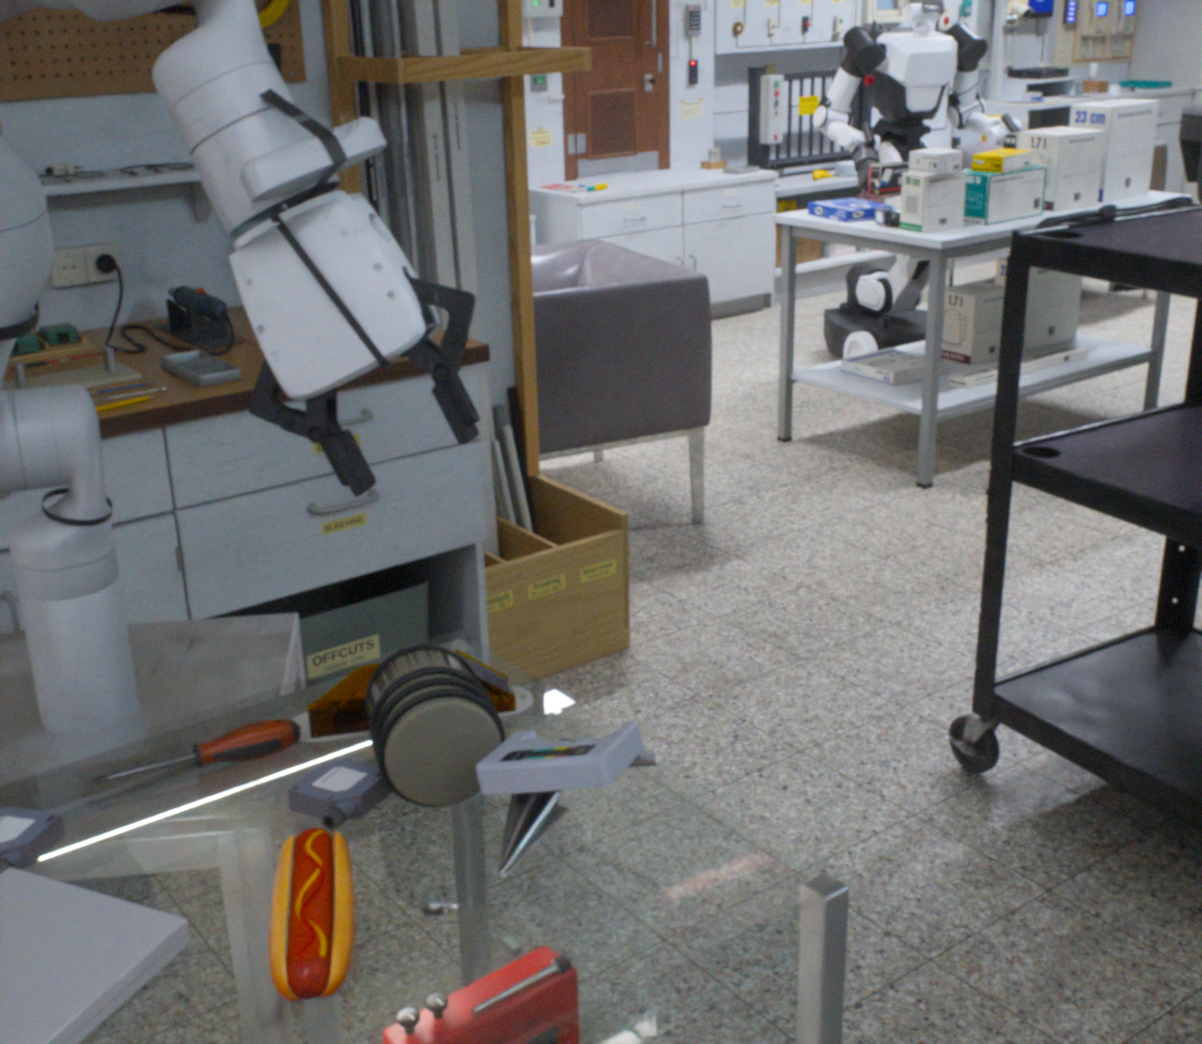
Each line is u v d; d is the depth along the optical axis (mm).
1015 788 2740
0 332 1190
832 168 7183
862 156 5062
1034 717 2589
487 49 3121
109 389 2350
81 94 2652
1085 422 4934
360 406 2502
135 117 2745
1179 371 5523
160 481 2320
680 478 4491
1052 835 2588
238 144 824
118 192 2765
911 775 2794
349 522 2553
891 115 5323
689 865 2529
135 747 1074
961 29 5322
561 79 6196
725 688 3156
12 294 1174
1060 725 2568
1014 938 2315
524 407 3431
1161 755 2462
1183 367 5576
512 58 2857
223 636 1566
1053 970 2239
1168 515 2241
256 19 844
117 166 2750
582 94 6279
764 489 4374
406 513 2621
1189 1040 2085
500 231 3304
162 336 2722
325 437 882
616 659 3304
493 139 3226
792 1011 2166
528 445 3465
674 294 3821
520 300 3337
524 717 3055
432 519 2659
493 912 2416
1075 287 4992
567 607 3210
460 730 942
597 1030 2137
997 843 2568
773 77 6472
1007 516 2539
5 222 1137
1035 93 7729
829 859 2535
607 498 4334
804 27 6940
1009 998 2181
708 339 3907
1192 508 2247
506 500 3404
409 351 861
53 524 1306
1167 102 8272
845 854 2549
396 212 3043
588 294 3714
